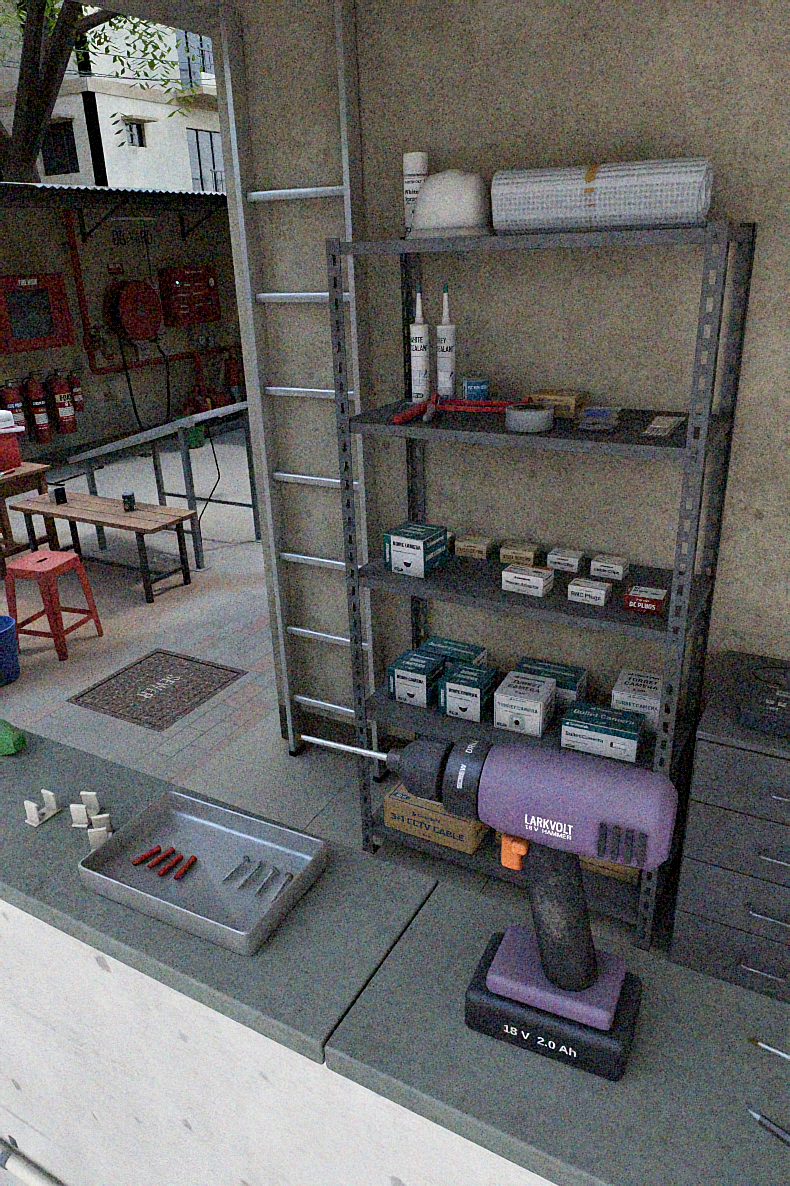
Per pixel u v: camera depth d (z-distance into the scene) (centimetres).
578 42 190.5
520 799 53.4
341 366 208.4
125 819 87.4
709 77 180.4
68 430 737.8
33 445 733.2
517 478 236.9
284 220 244.5
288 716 307.0
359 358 239.8
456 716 236.7
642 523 223.5
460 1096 57.6
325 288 245.8
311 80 225.2
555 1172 53.6
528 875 56.9
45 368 731.1
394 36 210.3
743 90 178.2
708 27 177.3
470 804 55.3
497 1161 61.1
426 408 210.2
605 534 229.8
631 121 190.9
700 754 188.3
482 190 189.4
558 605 203.2
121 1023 83.5
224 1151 82.4
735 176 184.7
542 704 222.0
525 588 209.9
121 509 468.6
